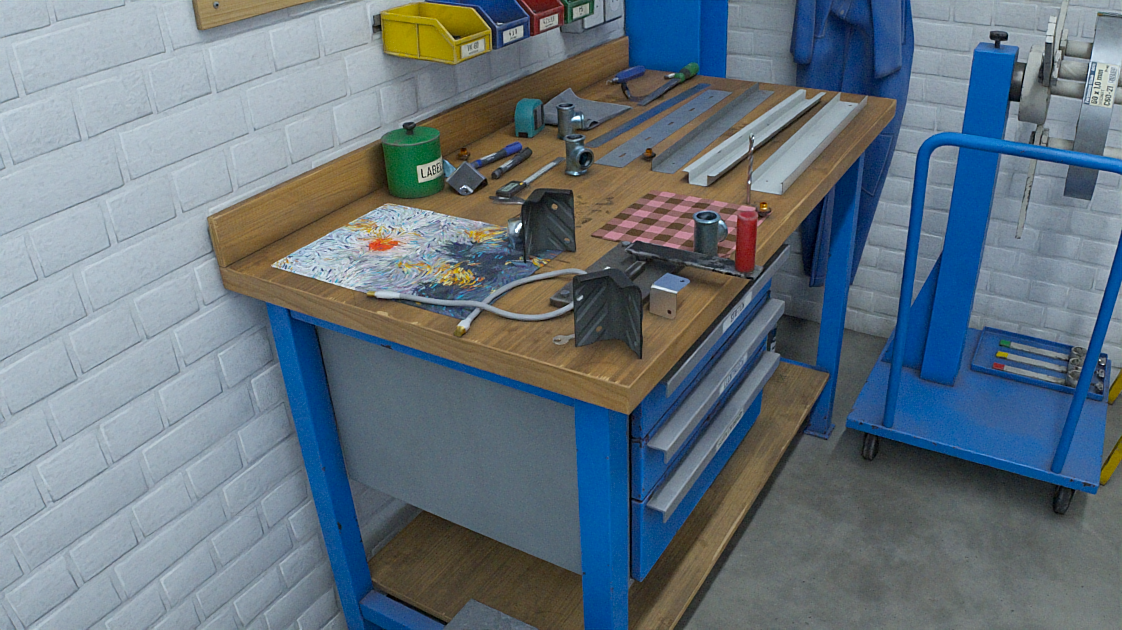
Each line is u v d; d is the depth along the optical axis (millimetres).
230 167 1308
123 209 1162
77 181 1092
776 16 2493
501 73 1842
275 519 1559
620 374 1010
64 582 1197
